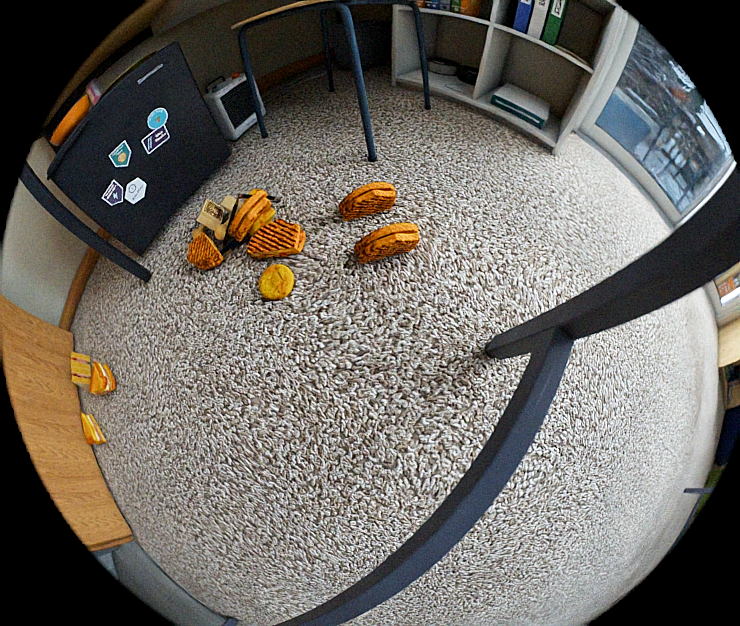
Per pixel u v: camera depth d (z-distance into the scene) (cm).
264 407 38.4
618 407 35.1
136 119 21.7
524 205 52.3
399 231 41.3
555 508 29.0
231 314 44.0
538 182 55.7
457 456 35.4
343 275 46.2
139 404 36.4
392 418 38.0
